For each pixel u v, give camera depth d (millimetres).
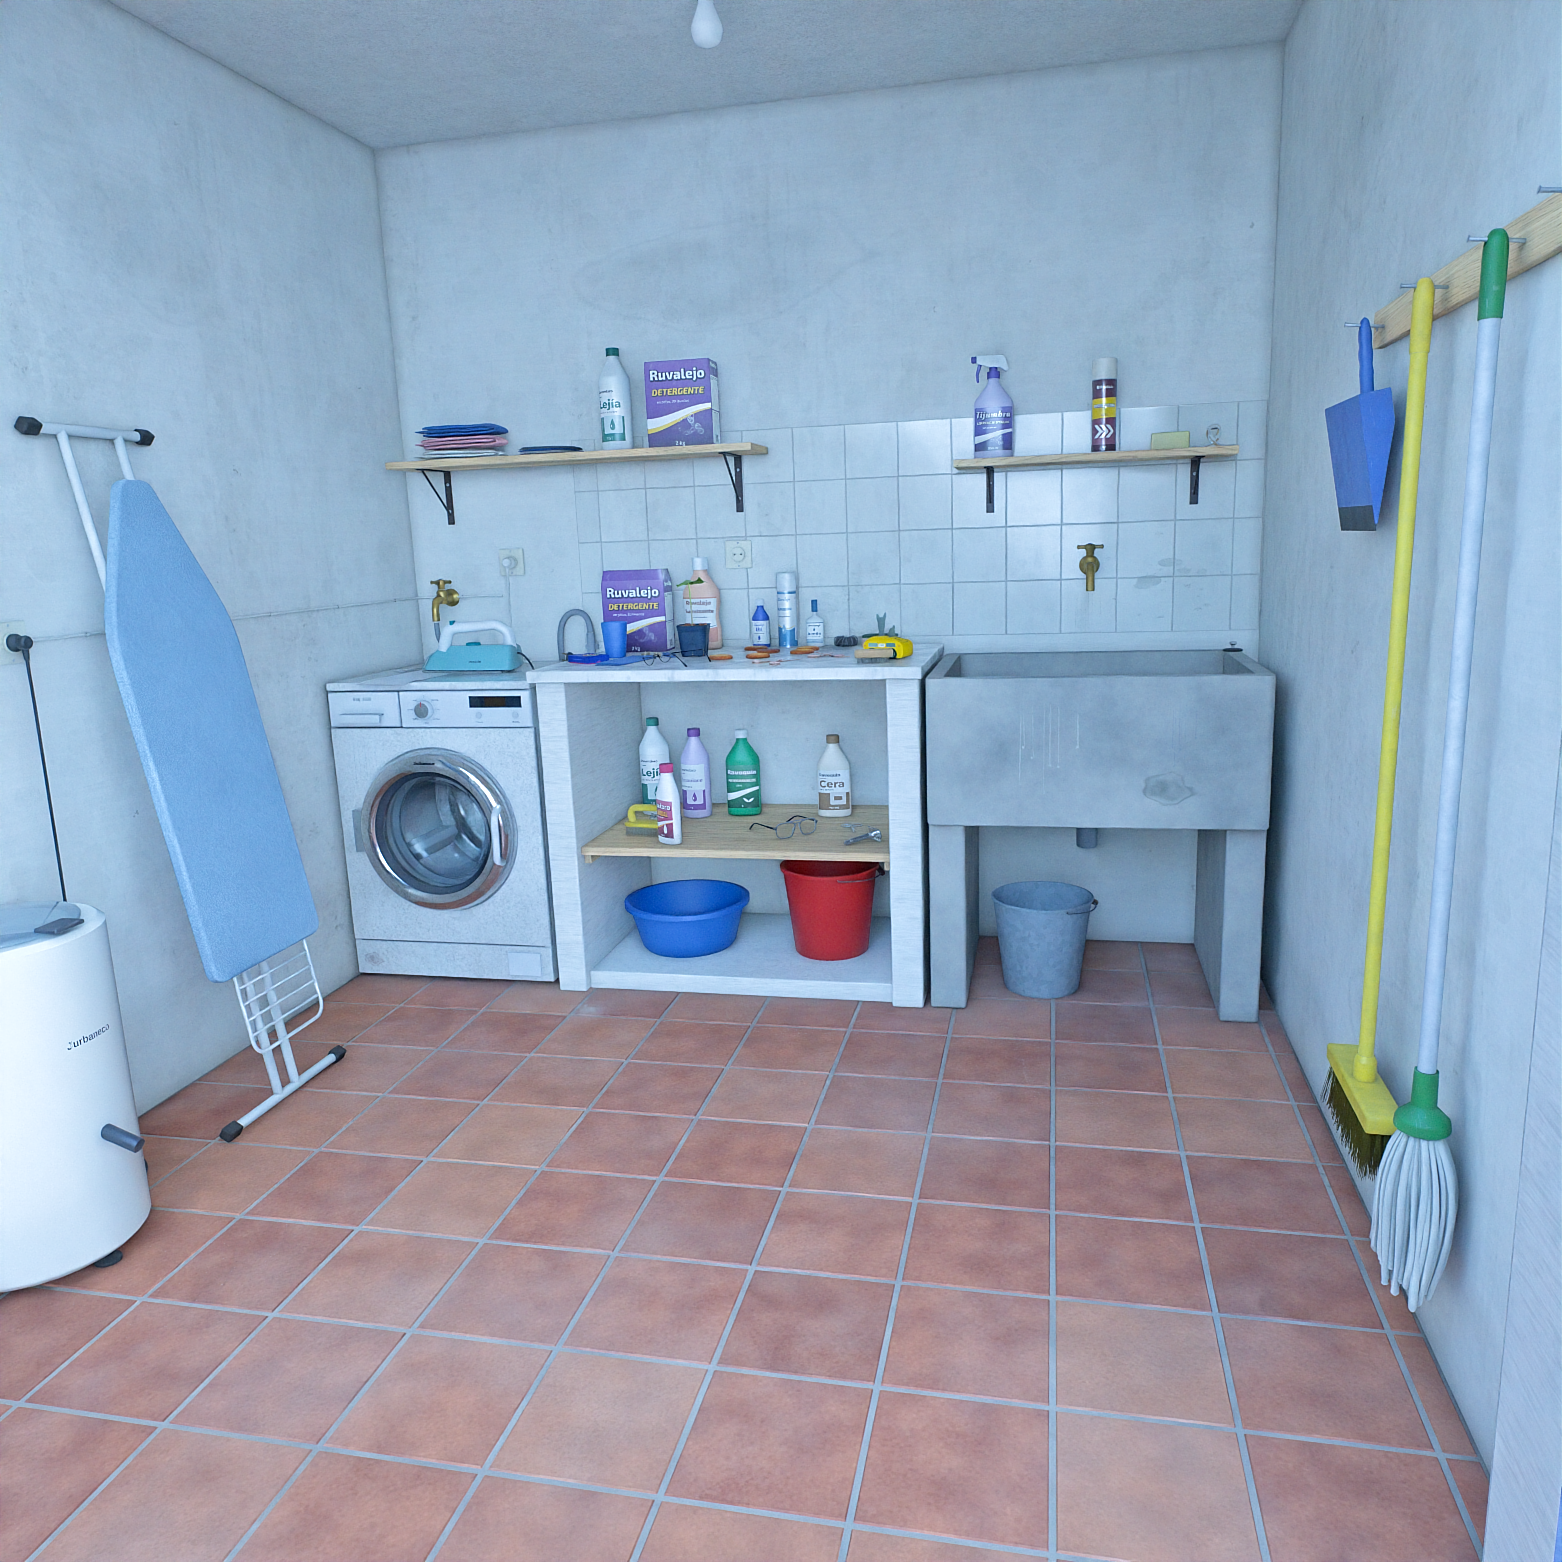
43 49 2333
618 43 2793
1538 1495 1102
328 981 3278
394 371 3583
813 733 3540
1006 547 3311
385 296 3531
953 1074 2653
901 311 3243
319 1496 1530
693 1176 2268
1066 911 2980
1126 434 3183
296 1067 2818
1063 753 2787
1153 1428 1592
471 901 3220
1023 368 3206
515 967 3276
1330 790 2377
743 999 3131
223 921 2461
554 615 3640
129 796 2565
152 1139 2493
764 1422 1630
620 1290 1930
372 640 3478
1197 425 3141
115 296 2516
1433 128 1761
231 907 2490
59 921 1953
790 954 3311
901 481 3334
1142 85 3008
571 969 3222
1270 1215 2070
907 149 3157
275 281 3033
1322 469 2470
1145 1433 1584
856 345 3287
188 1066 2748
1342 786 2280
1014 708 2790
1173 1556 1394
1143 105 3017
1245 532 3169
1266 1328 1781
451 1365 1767
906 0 2625
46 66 2340
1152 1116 2431
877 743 3504
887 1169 2267
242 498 2915
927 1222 2087
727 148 3254
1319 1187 2150
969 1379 1697
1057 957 3023
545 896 3216
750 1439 1600
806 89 3125
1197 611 3236
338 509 3307
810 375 3330
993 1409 1638
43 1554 1457
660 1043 2876
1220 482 3157
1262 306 3052
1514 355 1444
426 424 3603
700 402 3276
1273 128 2966
